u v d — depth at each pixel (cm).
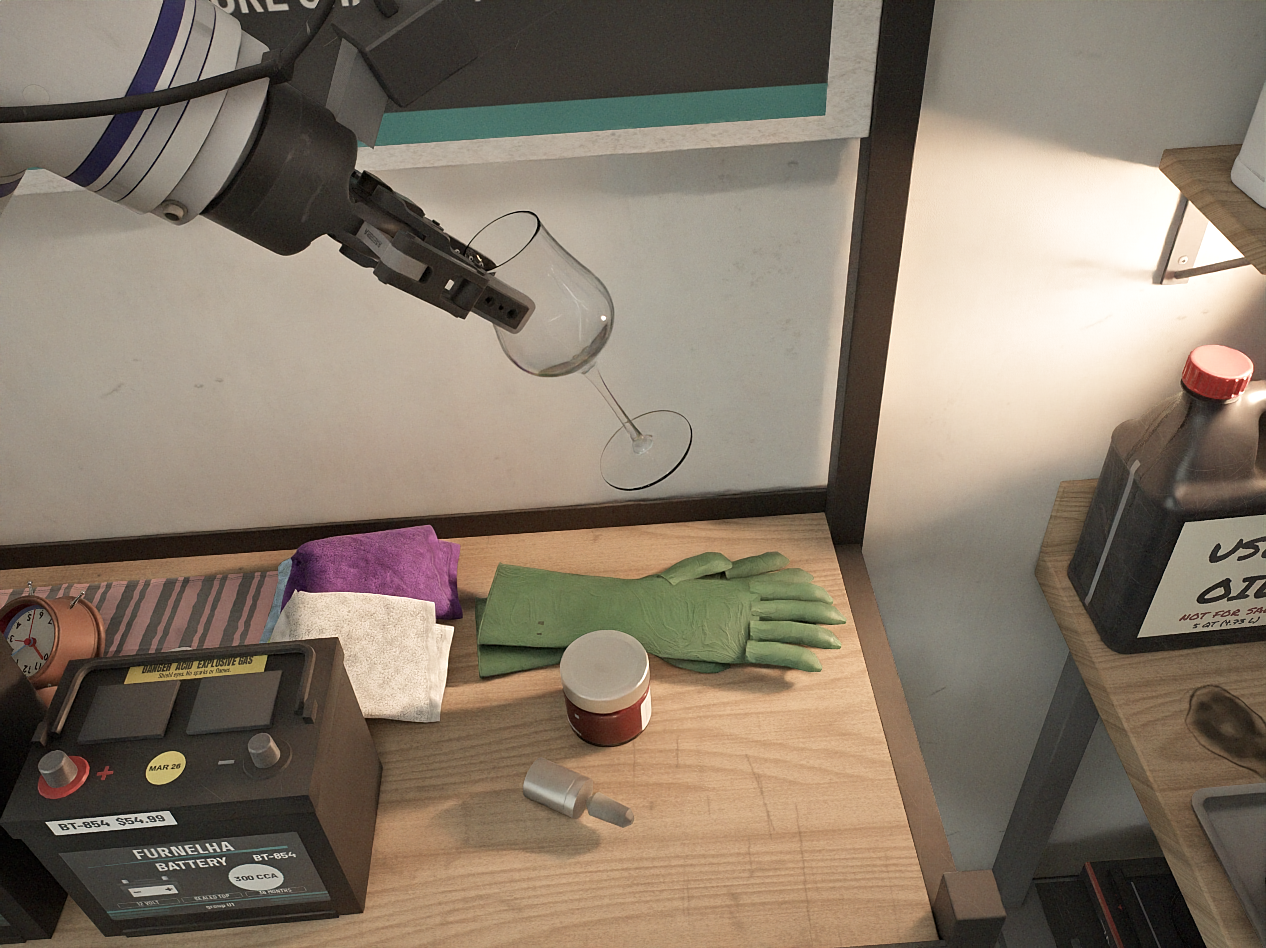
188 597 102.1
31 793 66.9
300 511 105.1
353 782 76.9
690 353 94.7
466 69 73.1
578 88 74.4
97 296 87.8
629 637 86.7
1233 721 96.1
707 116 76.2
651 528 106.3
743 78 74.5
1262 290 93.2
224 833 68.4
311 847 70.3
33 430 96.8
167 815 66.1
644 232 86.4
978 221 87.3
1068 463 106.0
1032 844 138.8
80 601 94.8
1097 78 79.7
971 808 149.5
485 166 81.9
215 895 73.5
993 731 137.0
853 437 96.6
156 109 42.5
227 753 68.5
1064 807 150.6
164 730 69.9
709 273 89.3
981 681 129.6
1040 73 79.2
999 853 146.8
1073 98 80.6
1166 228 88.6
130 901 73.2
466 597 100.4
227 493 103.1
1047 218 87.4
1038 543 113.6
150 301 88.4
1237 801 88.6
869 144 78.2
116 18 40.9
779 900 76.3
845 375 92.5
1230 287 92.9
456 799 83.9
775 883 77.3
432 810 83.3
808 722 87.7
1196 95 80.9
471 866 79.5
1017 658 126.9
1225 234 75.9
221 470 101.1
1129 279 91.8
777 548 103.3
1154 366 98.3
